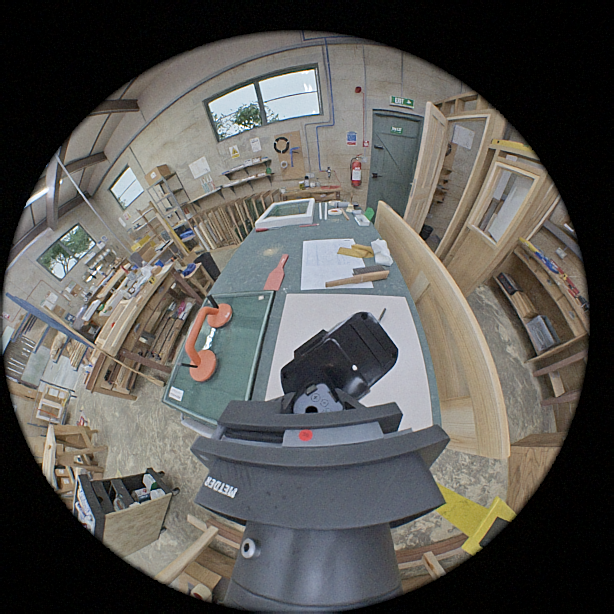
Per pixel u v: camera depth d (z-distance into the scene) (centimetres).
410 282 78.8
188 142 119.6
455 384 40.0
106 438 92.0
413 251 71.4
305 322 48.8
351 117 92.9
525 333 78.7
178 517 52.9
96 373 81.7
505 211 46.3
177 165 150.4
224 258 259.3
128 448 88.8
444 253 137.1
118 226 237.1
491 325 102.5
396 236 92.6
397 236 91.0
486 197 54.0
